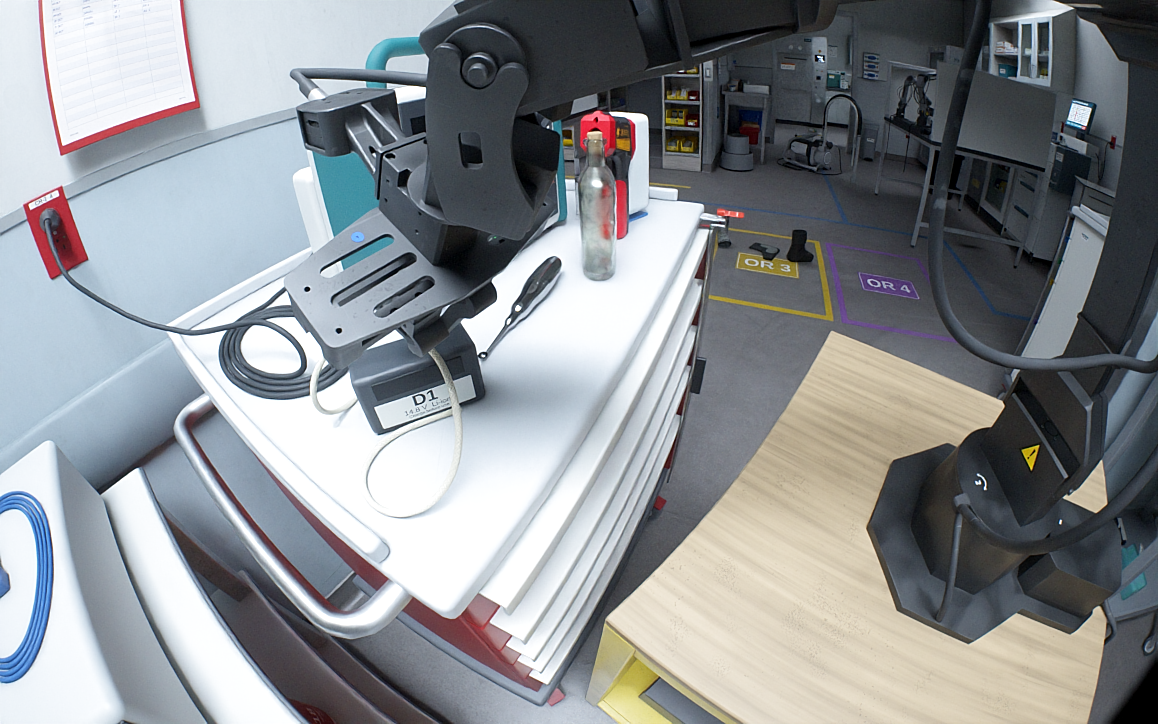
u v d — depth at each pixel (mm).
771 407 1395
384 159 174
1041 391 127
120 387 413
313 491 228
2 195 246
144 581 235
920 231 2572
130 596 193
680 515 1071
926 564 167
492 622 265
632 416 476
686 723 398
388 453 286
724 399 1484
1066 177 1307
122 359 430
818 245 2563
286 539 706
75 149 324
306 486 232
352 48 721
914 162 4569
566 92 115
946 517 166
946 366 1296
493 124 119
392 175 176
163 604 220
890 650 127
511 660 341
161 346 480
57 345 334
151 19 373
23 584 92
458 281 187
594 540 426
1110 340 71
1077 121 1234
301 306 154
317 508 218
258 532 281
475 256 199
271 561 254
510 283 515
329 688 349
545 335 411
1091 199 998
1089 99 1090
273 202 648
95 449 364
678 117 4585
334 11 662
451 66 106
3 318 256
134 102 387
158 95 416
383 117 200
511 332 421
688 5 97
